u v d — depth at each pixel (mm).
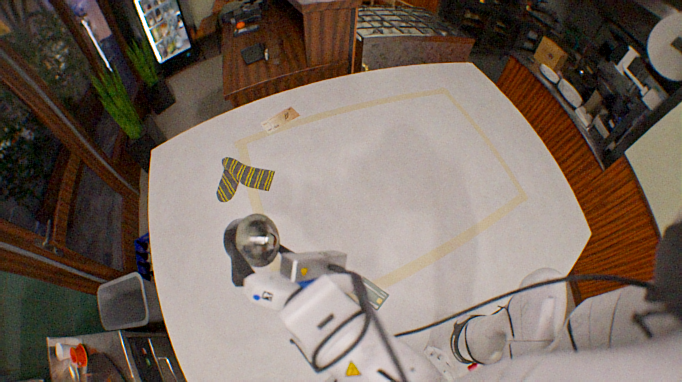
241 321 544
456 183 748
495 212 707
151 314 745
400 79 973
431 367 188
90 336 373
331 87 924
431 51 1274
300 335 197
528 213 711
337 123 834
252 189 711
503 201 727
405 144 805
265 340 527
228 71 956
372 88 930
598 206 1000
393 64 1304
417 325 558
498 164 796
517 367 80
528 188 758
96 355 340
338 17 762
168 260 595
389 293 597
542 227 687
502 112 943
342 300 220
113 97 988
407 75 992
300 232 661
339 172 746
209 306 551
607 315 92
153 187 702
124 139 1456
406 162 773
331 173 744
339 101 886
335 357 202
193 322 523
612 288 825
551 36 2905
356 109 869
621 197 747
